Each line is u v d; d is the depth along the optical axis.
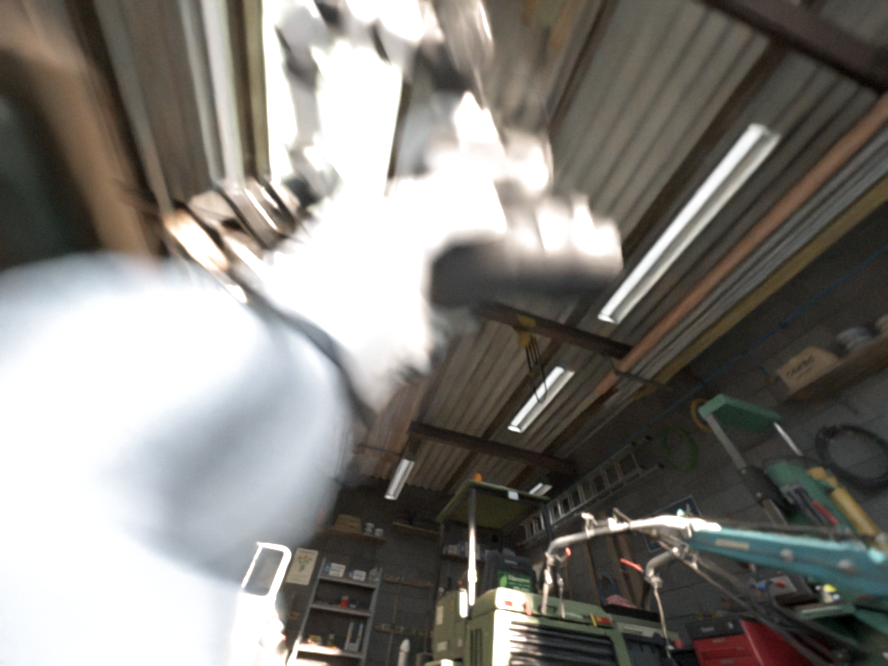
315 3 0.516
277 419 0.175
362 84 2.331
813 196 1.997
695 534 1.080
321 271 0.302
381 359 0.312
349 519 5.461
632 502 3.855
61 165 0.276
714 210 2.183
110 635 0.107
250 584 0.222
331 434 0.254
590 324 3.574
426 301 0.460
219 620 0.151
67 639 0.094
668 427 3.582
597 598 3.892
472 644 2.262
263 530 0.200
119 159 2.632
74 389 0.123
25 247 0.288
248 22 2.044
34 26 0.235
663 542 1.172
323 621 4.691
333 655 4.478
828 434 2.340
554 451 4.982
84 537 0.099
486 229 0.371
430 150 0.518
